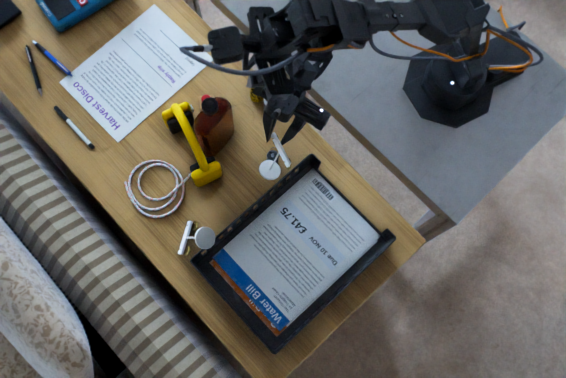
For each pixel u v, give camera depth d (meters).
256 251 1.250
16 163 1.322
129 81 1.359
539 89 1.382
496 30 1.040
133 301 1.242
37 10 1.409
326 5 0.822
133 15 1.406
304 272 1.239
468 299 2.018
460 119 1.351
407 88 1.371
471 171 1.327
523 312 2.006
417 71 1.382
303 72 1.062
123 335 1.216
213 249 1.252
